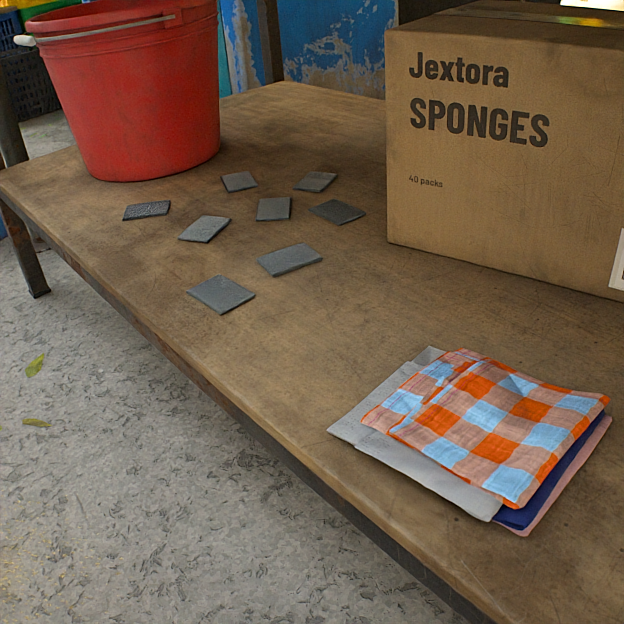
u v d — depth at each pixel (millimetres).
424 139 483
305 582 534
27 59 2154
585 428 325
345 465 348
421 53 443
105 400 764
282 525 589
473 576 281
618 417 359
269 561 555
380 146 792
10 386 800
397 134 495
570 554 285
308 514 598
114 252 595
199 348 452
